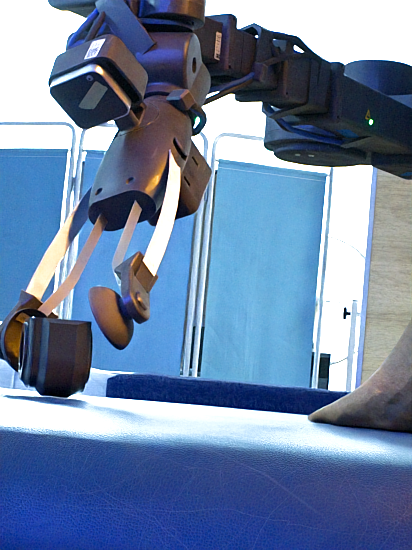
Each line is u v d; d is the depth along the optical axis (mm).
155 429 482
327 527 421
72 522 432
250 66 1175
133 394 3598
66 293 839
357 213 8545
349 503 427
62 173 5526
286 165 8621
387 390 611
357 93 1327
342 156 1464
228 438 470
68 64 877
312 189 5561
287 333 5499
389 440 535
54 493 439
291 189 5535
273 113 1268
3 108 8859
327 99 1283
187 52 946
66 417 513
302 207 5544
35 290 857
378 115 1365
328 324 8505
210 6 8767
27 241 5561
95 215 889
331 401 3544
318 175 5566
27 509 437
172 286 5420
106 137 8767
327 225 5560
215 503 431
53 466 447
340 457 449
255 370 5459
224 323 5431
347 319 8495
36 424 475
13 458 451
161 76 951
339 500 428
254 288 5471
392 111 1390
